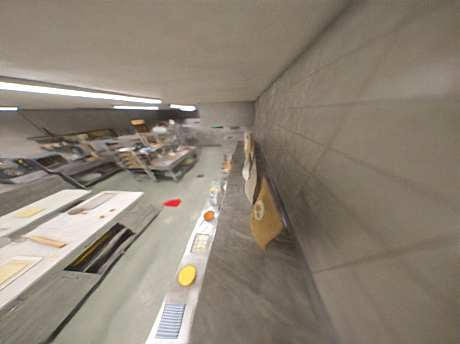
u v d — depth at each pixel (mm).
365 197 164
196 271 910
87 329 1074
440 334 99
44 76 515
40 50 312
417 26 119
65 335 1048
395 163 133
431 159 107
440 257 101
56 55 340
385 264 138
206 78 616
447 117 100
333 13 218
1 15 202
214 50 338
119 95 955
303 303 260
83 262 1280
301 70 367
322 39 269
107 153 3761
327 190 237
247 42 303
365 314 158
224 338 222
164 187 3102
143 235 1892
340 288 199
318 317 242
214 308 257
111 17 213
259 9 205
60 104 1748
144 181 3404
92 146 3558
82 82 624
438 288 101
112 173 3922
